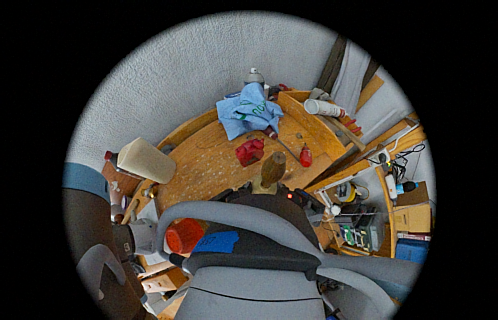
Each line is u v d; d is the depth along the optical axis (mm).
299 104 201
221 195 131
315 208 92
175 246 154
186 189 248
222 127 272
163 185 254
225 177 247
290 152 243
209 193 243
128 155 90
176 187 250
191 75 132
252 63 161
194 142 269
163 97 146
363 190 622
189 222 200
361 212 520
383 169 188
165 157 208
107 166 122
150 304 197
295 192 132
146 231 184
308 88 356
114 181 183
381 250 281
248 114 191
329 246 977
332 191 865
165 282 205
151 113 165
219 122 260
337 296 593
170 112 224
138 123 152
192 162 258
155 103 144
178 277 251
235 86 265
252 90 159
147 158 142
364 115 243
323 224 1027
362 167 286
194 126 300
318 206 88
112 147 110
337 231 802
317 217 90
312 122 216
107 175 137
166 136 309
